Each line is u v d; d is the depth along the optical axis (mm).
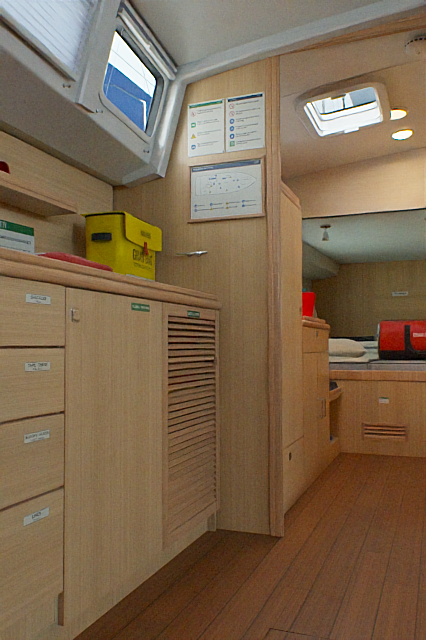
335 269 5898
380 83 2612
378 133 3293
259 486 2212
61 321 1317
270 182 2231
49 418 1269
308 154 3501
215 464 2206
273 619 1513
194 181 2358
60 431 1306
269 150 2238
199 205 2346
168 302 1879
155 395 1748
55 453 1287
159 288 1766
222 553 1995
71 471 1342
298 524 2314
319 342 3166
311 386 2942
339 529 2249
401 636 1422
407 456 3714
